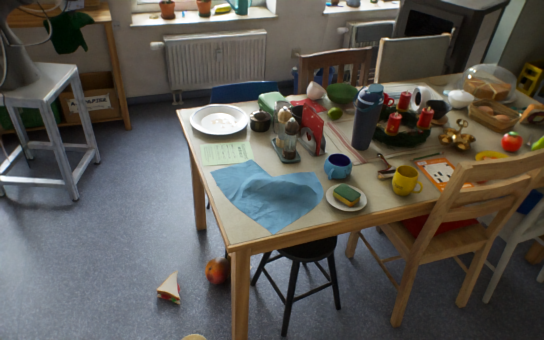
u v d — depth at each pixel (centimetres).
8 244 224.1
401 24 297.5
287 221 142.1
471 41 274.2
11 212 242.4
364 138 172.4
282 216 143.8
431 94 218.9
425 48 237.2
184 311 197.8
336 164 167.3
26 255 219.0
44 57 301.0
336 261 225.7
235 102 211.3
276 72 371.6
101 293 203.4
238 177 158.7
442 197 148.1
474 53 288.7
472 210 157.4
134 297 202.4
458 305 207.0
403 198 154.7
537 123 200.9
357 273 220.2
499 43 368.8
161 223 241.2
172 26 314.5
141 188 263.9
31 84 218.7
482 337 195.4
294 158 170.0
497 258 233.5
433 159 173.7
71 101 291.0
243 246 133.6
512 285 219.6
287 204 148.7
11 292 201.7
